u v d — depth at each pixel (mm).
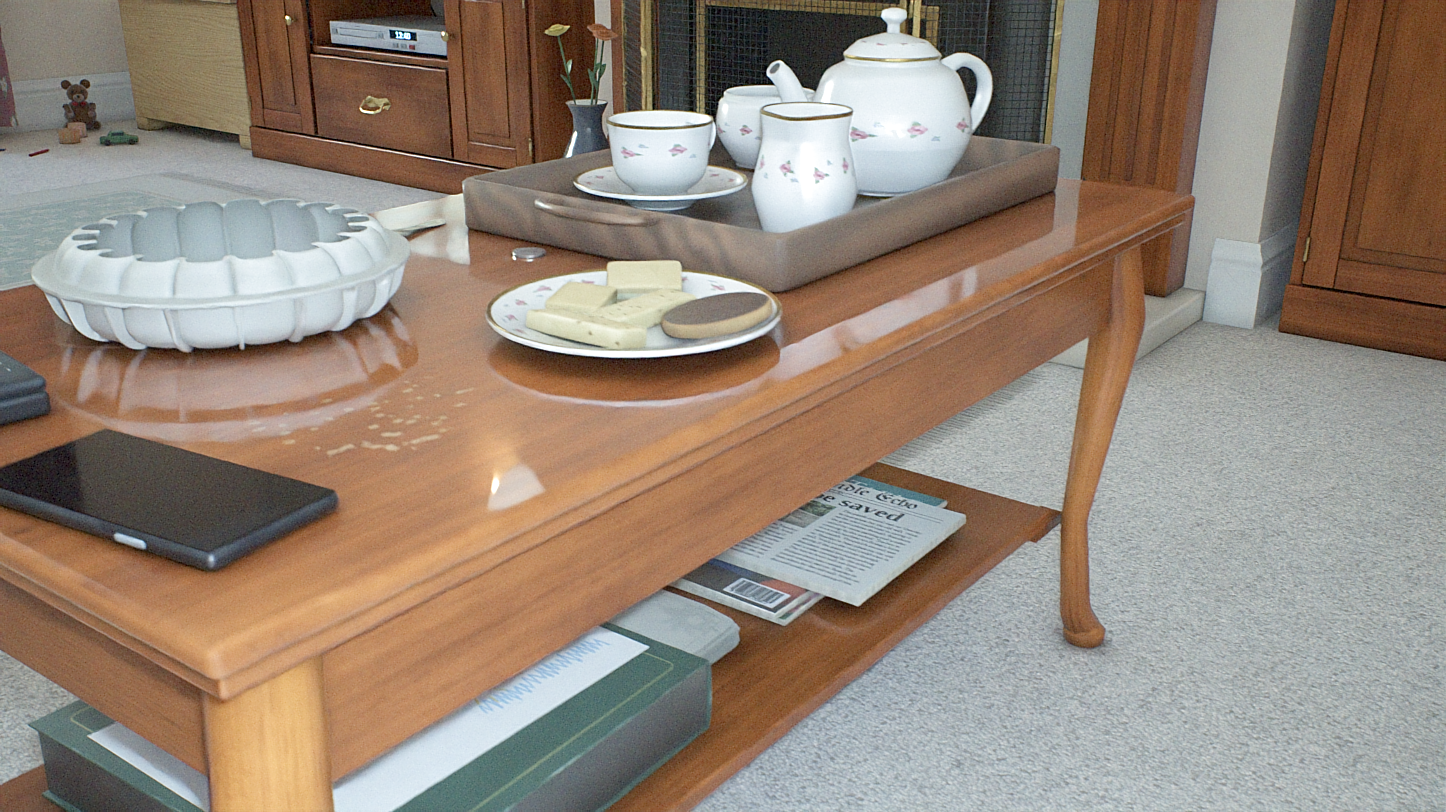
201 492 590
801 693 1017
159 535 551
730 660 1060
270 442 668
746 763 956
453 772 833
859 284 943
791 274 921
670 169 1093
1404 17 2103
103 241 889
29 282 2572
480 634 657
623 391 739
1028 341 1106
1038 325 1115
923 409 982
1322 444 1873
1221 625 1410
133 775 831
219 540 547
